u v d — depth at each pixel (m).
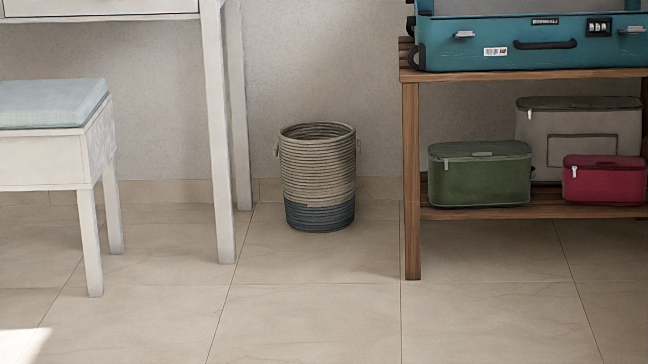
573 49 2.506
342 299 2.622
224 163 2.747
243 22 3.079
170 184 3.245
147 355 2.404
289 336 2.460
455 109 3.126
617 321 2.468
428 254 2.847
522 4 2.854
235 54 3.036
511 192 2.689
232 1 2.989
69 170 2.572
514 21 2.493
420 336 2.437
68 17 2.656
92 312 2.610
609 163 2.644
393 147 3.172
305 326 2.501
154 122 3.188
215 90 2.688
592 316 2.495
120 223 2.909
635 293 2.595
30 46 3.136
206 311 2.591
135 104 3.174
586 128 2.783
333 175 2.943
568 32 2.494
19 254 2.950
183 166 3.227
